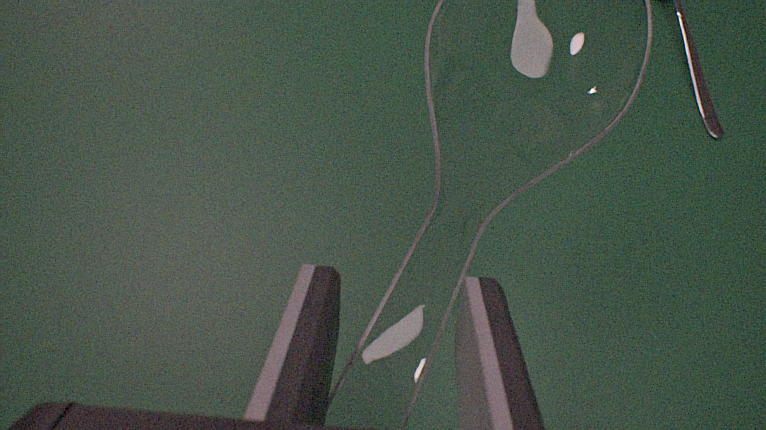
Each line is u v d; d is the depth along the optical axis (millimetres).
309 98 322
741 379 273
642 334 280
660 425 267
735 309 284
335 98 322
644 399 270
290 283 288
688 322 282
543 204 302
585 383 273
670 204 302
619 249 294
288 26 337
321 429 69
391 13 340
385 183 306
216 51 332
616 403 270
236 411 269
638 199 303
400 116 318
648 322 282
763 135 315
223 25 338
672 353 277
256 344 279
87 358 276
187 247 294
